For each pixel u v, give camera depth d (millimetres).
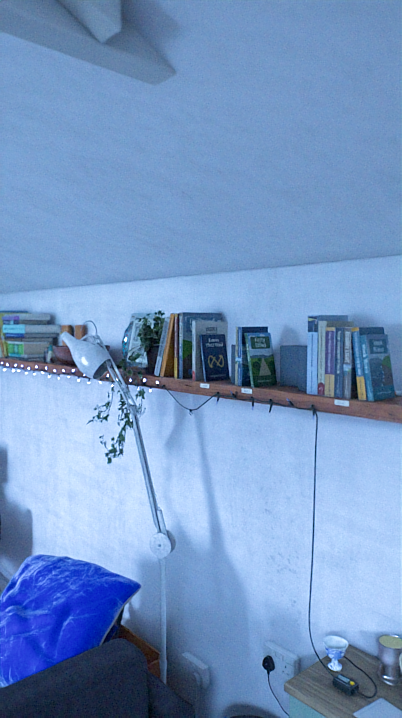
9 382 3830
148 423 2645
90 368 2148
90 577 1927
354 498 1816
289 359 1855
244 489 2188
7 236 2728
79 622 1784
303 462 1966
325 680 1645
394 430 1701
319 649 1946
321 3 992
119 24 1089
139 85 1363
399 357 1680
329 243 1749
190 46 1190
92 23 1101
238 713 2263
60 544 3362
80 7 1073
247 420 2161
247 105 1298
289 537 2027
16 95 1582
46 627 1777
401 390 1679
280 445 2042
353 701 1554
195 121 1417
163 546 2118
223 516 2283
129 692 1596
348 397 1559
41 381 3466
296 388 1806
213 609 2352
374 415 1486
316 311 1899
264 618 2135
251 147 1438
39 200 2200
